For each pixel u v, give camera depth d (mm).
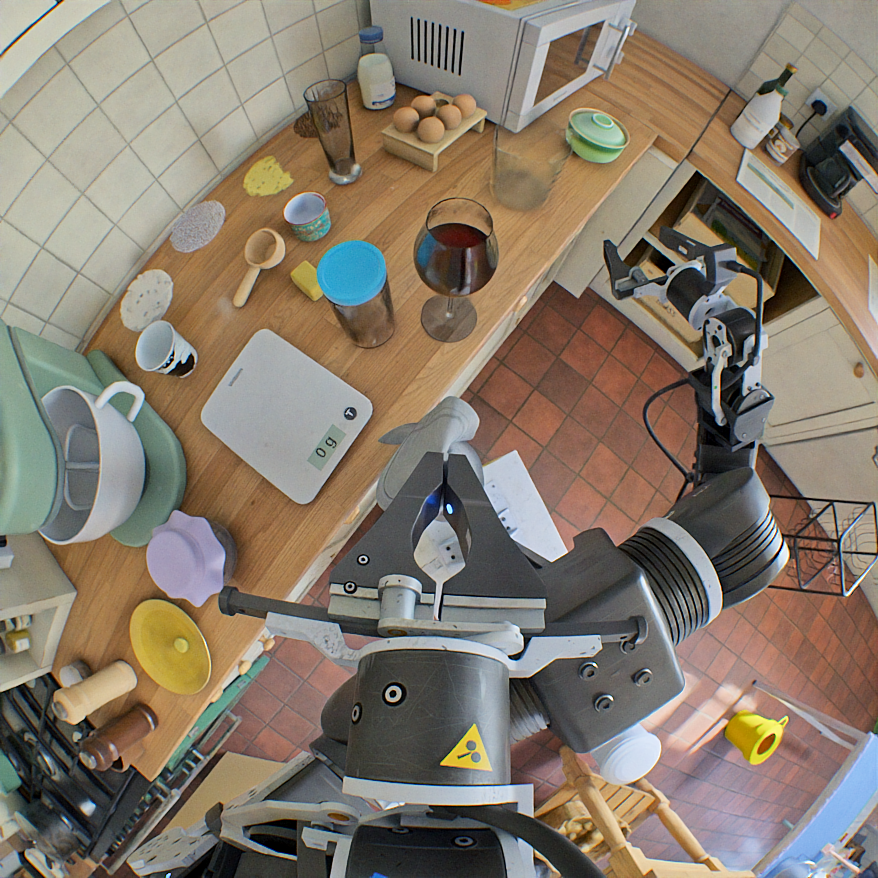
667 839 1237
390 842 78
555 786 1305
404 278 581
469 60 492
